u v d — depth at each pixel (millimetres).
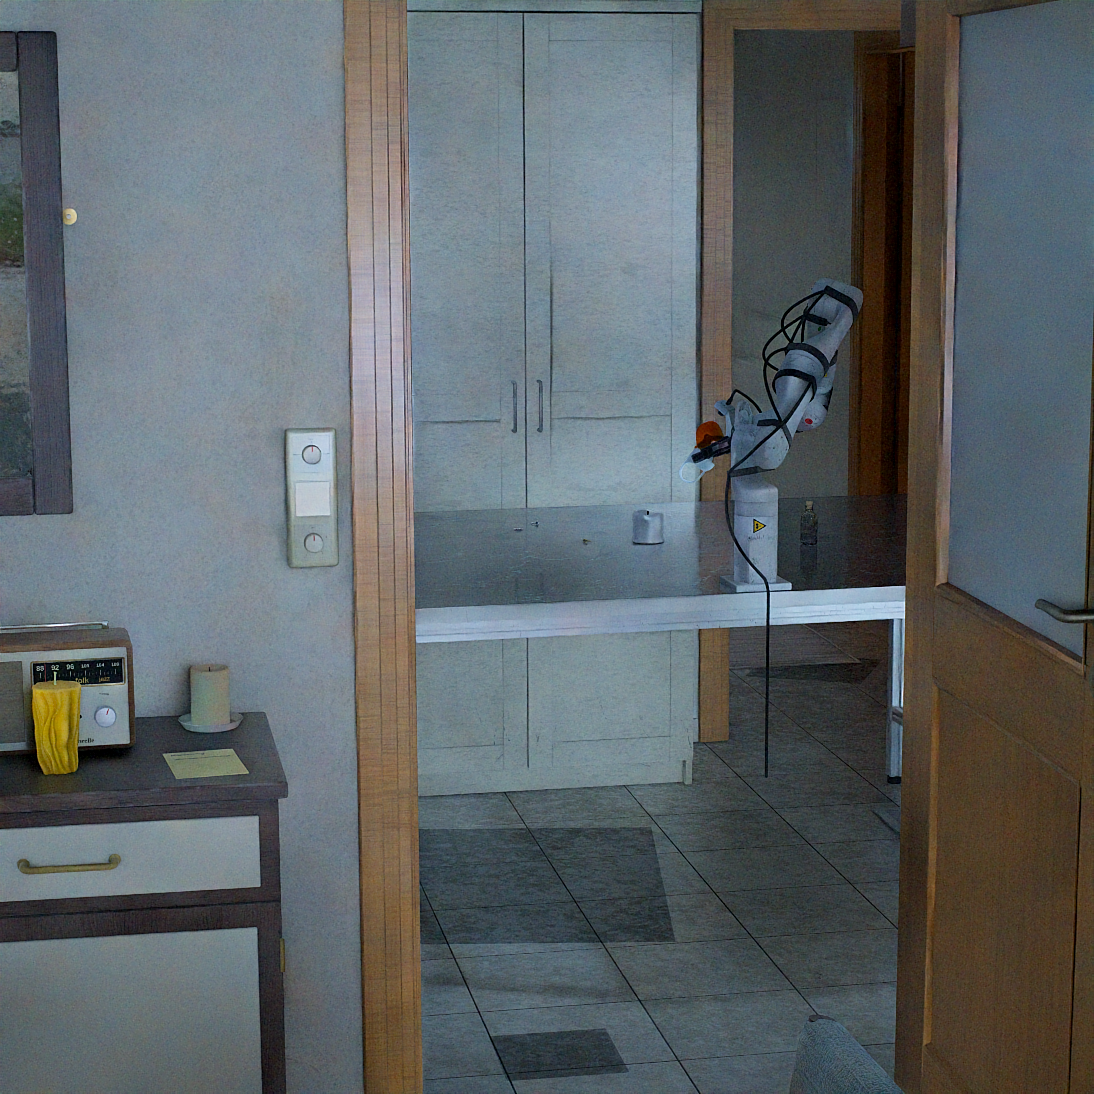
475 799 6366
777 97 9508
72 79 3614
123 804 3340
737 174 10143
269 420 3756
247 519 3775
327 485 3776
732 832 6045
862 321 8554
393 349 3763
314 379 3759
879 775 6589
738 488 4998
